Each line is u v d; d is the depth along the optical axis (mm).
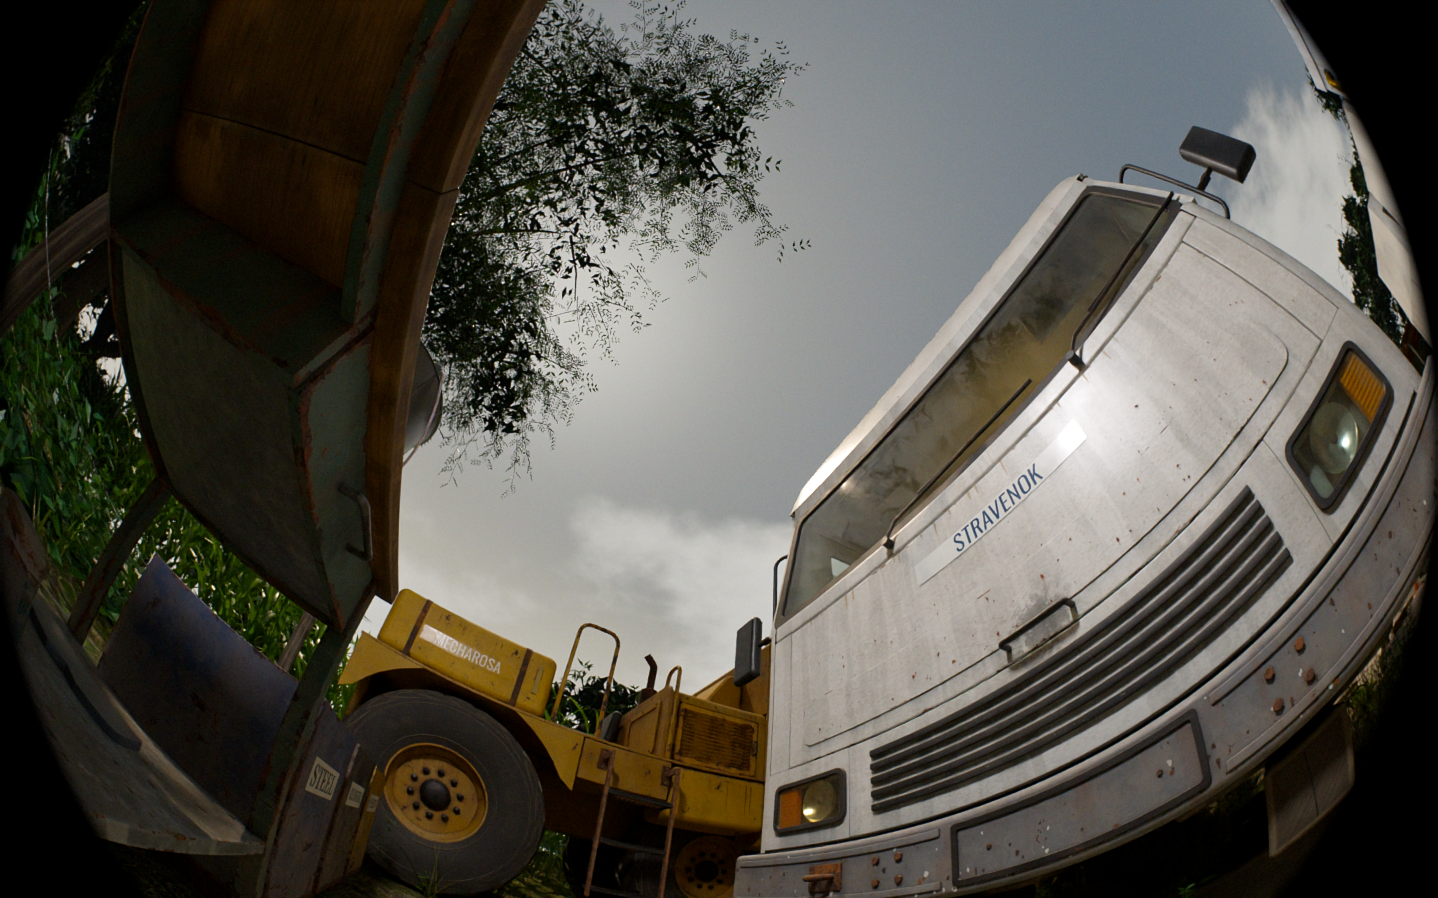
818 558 2369
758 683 3859
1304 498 315
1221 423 552
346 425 403
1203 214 633
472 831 1865
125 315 259
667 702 3180
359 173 294
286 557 479
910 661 1147
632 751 2655
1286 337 391
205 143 230
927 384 1930
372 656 2173
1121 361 875
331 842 657
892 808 899
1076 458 934
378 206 285
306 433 324
